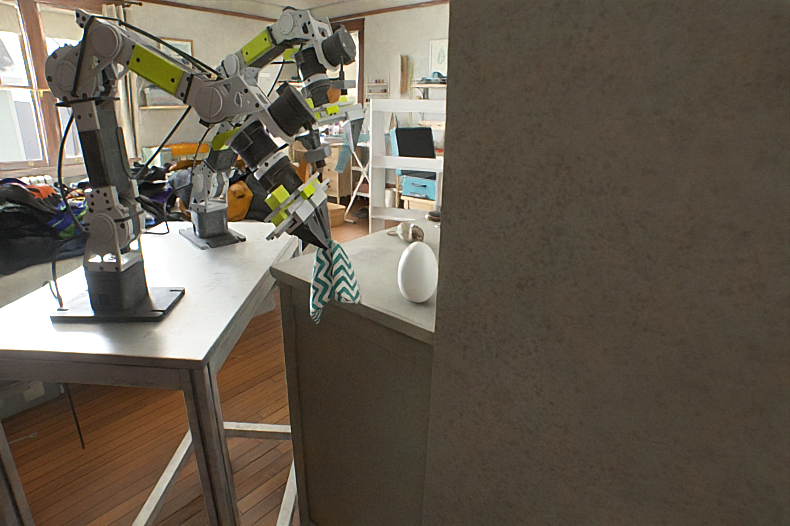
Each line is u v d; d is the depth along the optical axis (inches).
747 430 12.60
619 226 14.10
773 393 11.97
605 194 14.19
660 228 13.24
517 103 15.53
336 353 34.13
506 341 17.98
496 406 18.97
